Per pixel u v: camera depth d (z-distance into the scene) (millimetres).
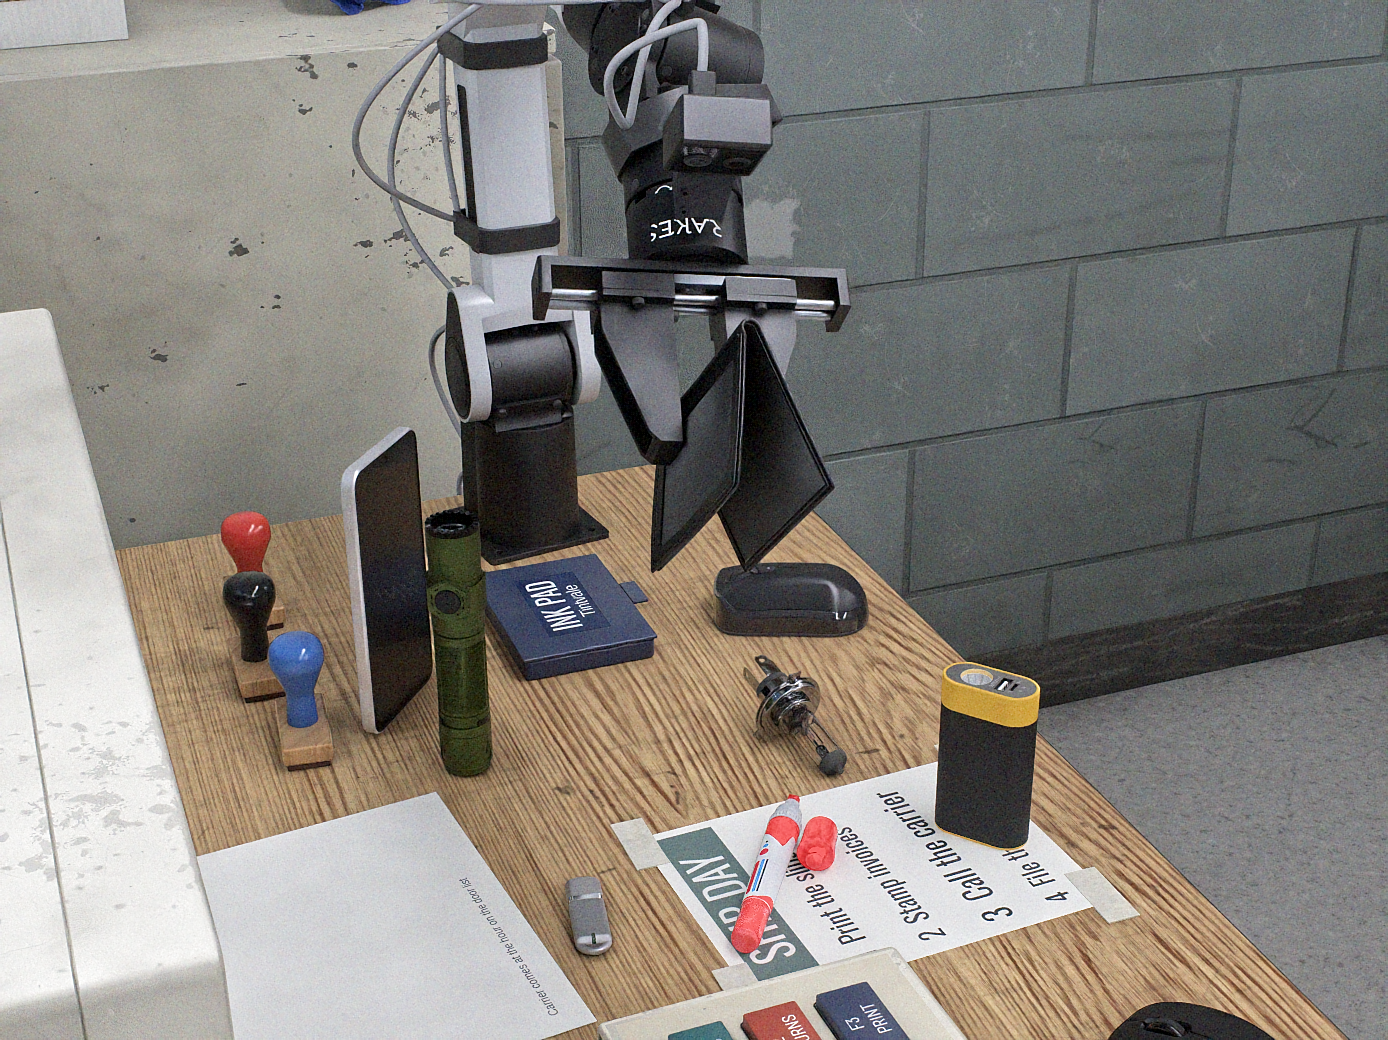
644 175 958
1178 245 2406
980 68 2213
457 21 1146
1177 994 951
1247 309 2483
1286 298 2498
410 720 1179
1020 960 975
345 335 1537
